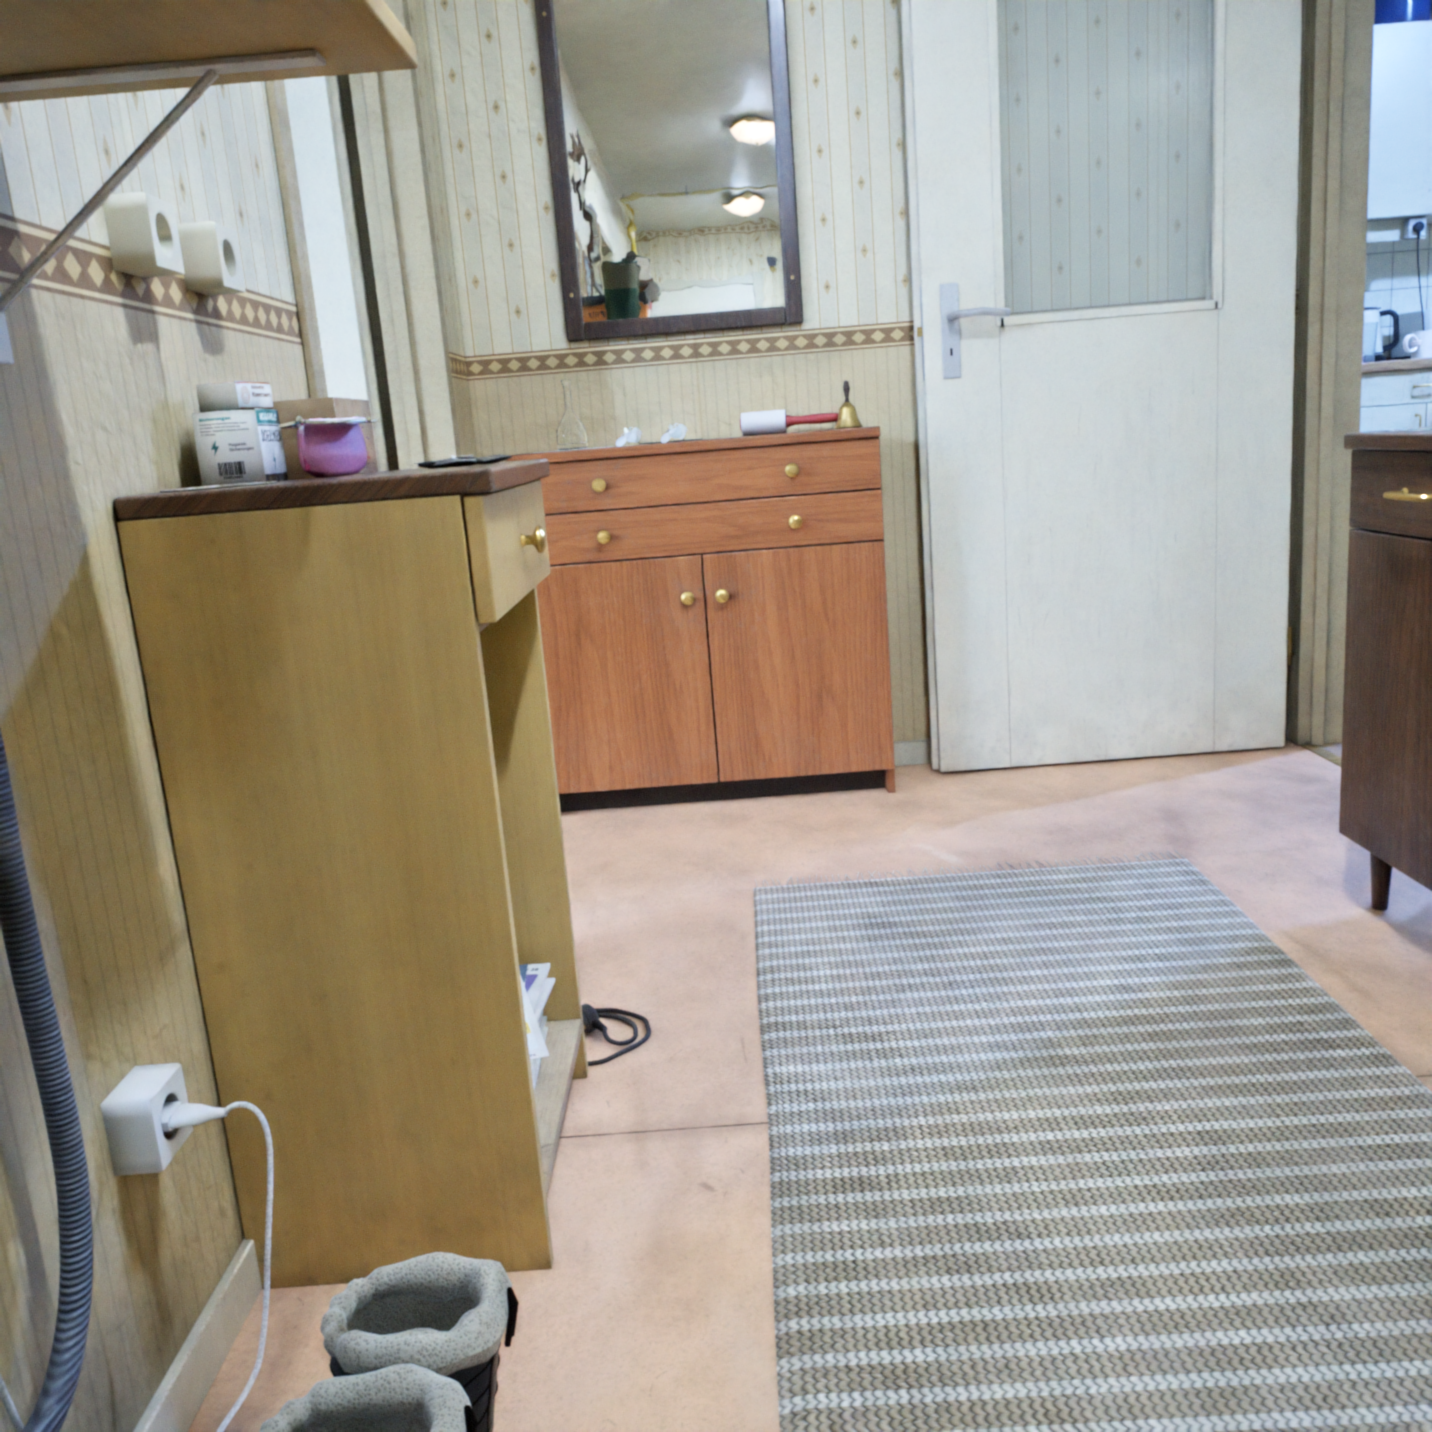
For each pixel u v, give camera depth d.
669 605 2.798
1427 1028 1.676
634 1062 1.753
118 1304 1.060
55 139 1.103
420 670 1.186
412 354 2.639
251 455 1.296
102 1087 1.061
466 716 1.196
